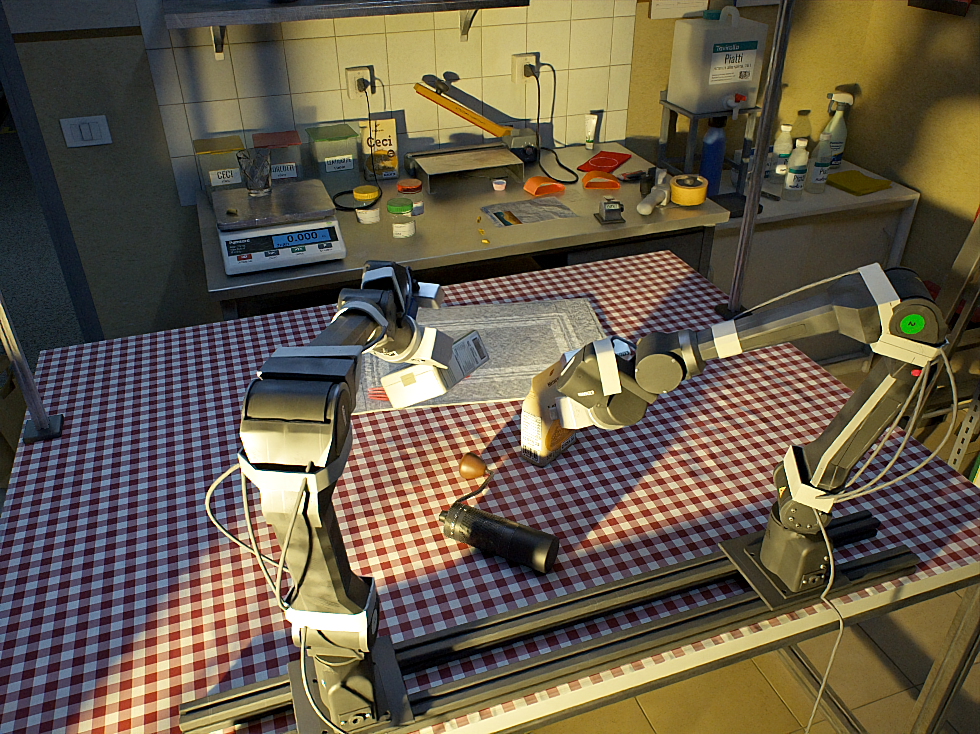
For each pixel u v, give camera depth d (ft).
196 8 6.672
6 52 6.850
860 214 9.083
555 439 4.383
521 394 4.976
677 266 6.543
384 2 6.940
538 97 8.130
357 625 2.736
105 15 6.972
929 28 8.850
